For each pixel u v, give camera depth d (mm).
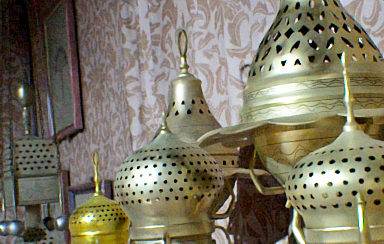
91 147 2158
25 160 1439
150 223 866
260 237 1232
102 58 2024
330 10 739
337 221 512
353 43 717
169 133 913
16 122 2835
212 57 1377
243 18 1252
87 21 2141
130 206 868
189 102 1101
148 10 1634
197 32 1405
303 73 699
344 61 553
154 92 1621
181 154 866
